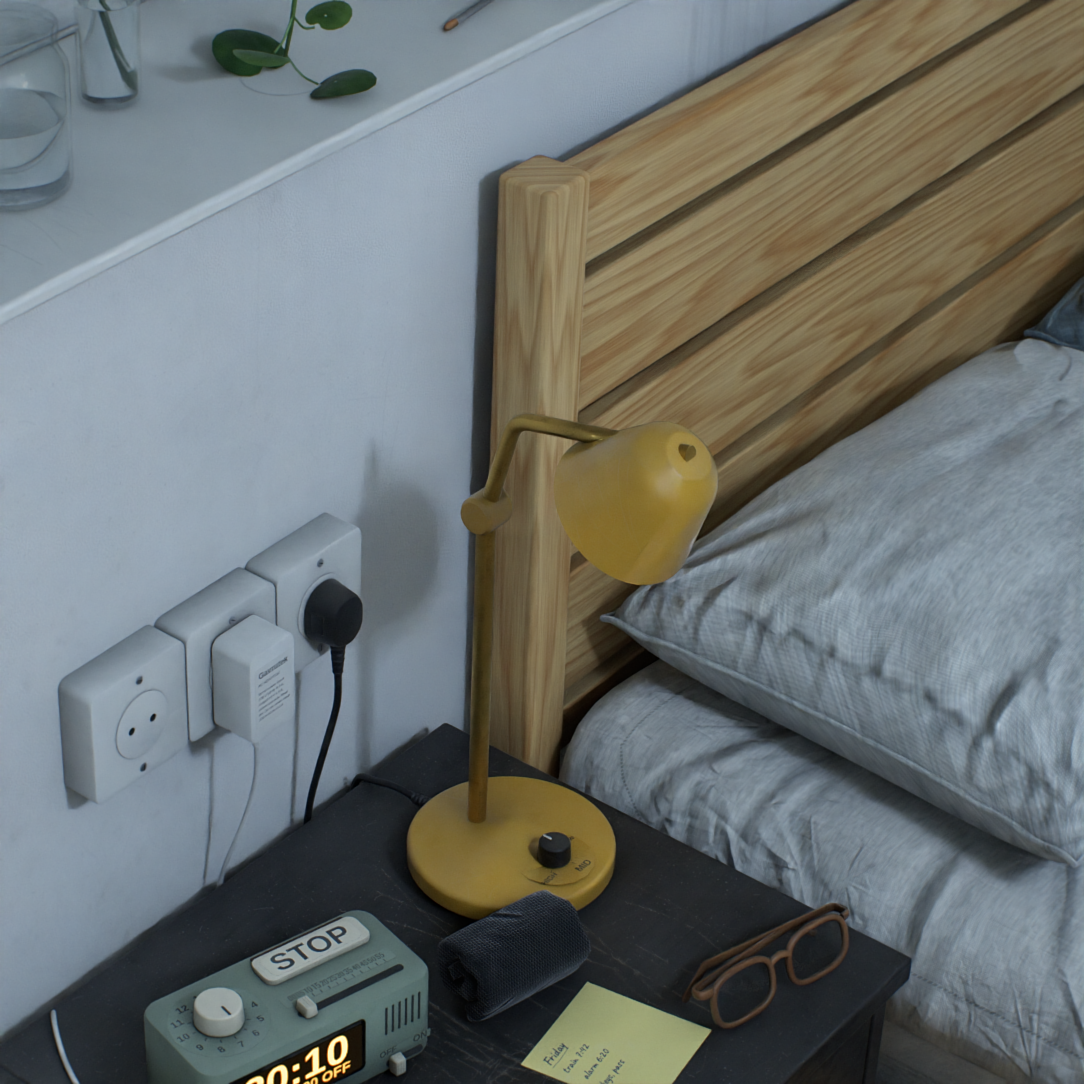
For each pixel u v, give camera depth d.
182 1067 1.800
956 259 2.538
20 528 1.760
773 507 2.229
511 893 2.006
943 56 2.404
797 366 2.373
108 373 1.774
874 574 2.148
